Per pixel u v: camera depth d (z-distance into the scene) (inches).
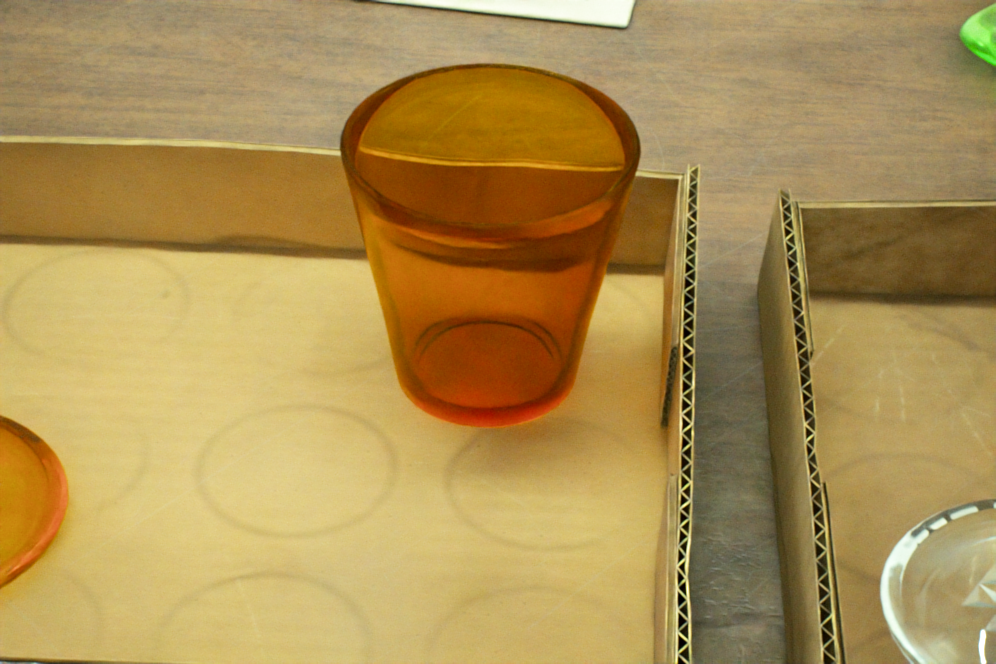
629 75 29.90
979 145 28.89
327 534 23.37
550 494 23.87
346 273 26.52
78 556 23.07
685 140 28.84
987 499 23.94
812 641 20.54
